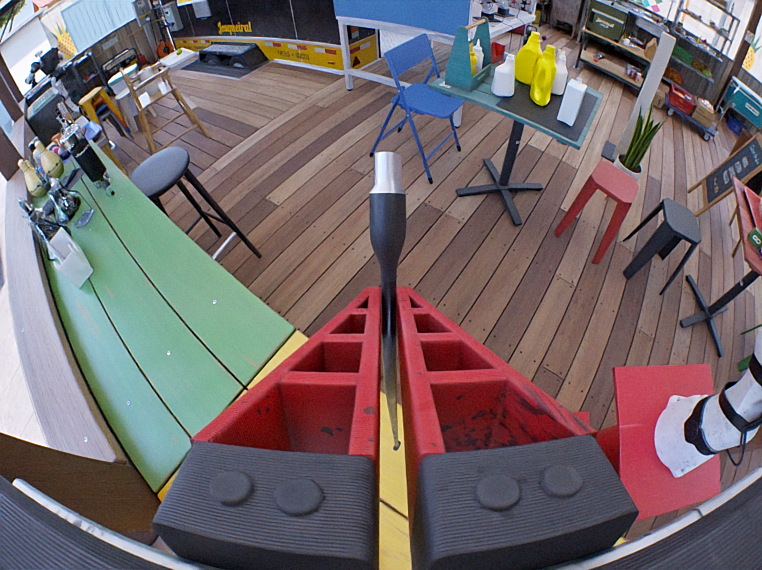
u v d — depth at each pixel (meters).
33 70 1.992
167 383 0.504
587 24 2.566
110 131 2.942
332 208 1.961
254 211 1.989
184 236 0.668
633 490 0.472
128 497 0.337
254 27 2.956
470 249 1.777
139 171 1.167
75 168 0.918
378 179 0.080
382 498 0.416
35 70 2.001
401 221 0.085
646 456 0.502
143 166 1.182
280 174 2.148
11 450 0.182
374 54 2.981
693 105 2.344
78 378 0.466
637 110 1.733
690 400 0.475
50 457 0.245
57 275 0.645
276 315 0.564
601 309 1.563
